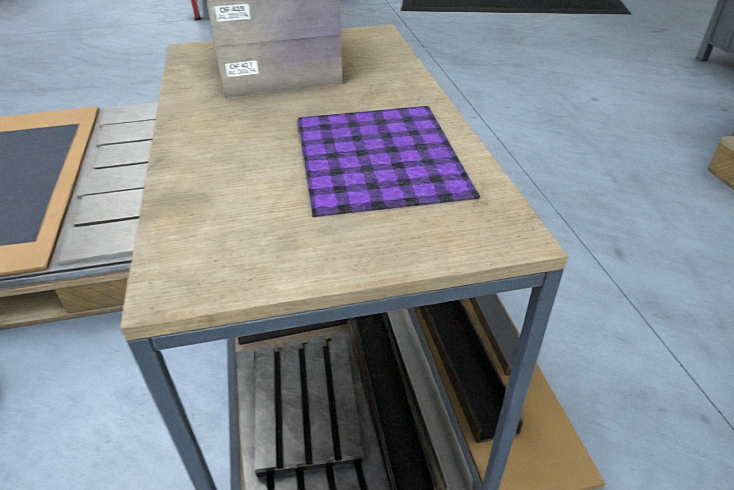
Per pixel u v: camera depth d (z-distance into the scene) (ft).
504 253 1.973
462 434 3.952
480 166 2.419
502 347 4.340
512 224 2.100
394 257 1.967
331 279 1.886
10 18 12.217
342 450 3.355
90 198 5.652
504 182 2.319
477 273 1.916
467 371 4.306
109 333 5.109
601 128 7.908
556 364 4.745
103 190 5.760
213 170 2.434
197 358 4.867
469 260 1.948
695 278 5.522
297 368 3.831
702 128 7.854
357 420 3.511
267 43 2.853
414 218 2.140
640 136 7.713
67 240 5.133
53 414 4.458
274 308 1.819
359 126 2.691
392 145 2.545
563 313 5.195
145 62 10.120
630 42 10.434
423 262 1.944
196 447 2.269
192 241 2.057
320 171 2.386
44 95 9.109
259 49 2.862
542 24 11.284
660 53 9.995
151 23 11.783
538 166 7.167
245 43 2.821
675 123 7.981
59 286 4.980
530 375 2.408
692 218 6.269
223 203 2.241
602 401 4.456
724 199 6.536
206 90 3.074
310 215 2.168
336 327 4.374
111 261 4.969
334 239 2.051
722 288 5.408
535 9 11.932
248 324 1.842
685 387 4.543
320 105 2.905
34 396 4.594
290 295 1.831
